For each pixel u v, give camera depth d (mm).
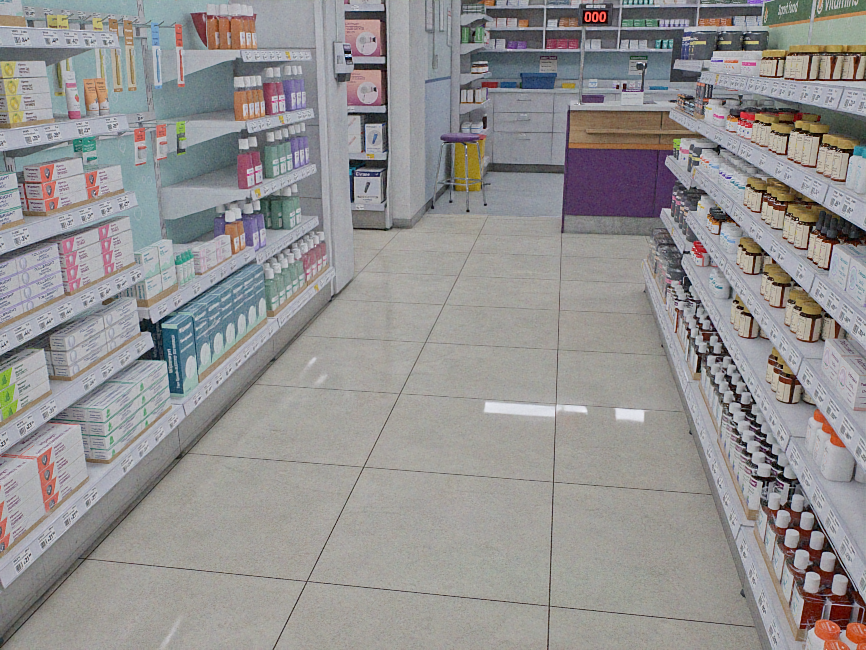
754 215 2347
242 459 2638
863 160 1532
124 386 2316
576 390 3182
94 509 2157
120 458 2243
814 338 1866
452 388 3201
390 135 5932
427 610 1920
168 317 2700
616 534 2225
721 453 2272
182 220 3556
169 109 3388
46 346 2167
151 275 2549
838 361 1605
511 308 4214
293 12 3995
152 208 3289
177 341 2582
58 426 2066
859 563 1395
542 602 1949
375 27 5741
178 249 3296
